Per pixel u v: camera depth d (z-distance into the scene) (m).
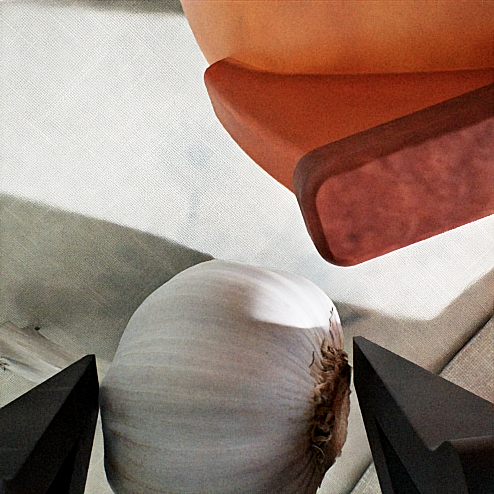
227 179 0.236
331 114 0.136
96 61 0.222
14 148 0.228
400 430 0.188
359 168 0.119
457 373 0.261
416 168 0.120
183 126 0.230
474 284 0.254
